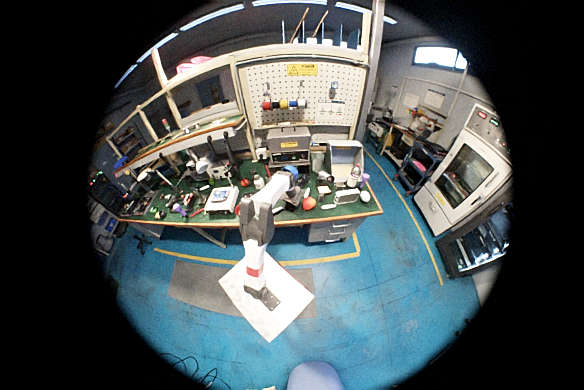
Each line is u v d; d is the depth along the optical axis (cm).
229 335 65.2
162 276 89.4
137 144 184.3
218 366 38.6
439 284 77.3
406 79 152.7
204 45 131.6
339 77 58.7
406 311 70.8
